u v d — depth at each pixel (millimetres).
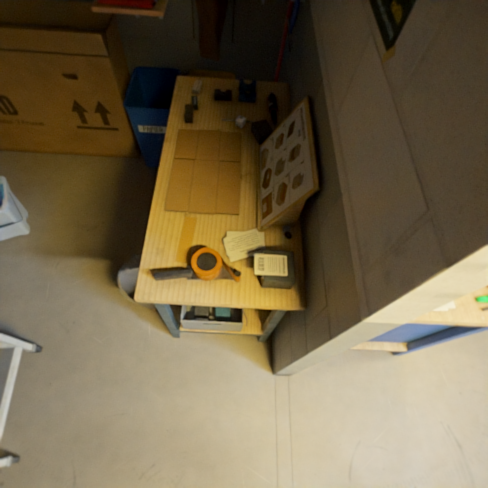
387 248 594
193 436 1585
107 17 1790
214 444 1573
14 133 2245
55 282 1934
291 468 1540
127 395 1659
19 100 1996
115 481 1482
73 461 1511
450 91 442
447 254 434
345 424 1642
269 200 1237
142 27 1893
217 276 1143
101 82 1865
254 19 1832
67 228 2117
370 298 650
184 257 1176
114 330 1815
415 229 511
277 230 1252
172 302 1109
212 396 1677
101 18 1794
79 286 1929
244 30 1887
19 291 1895
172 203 1280
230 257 1177
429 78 492
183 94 1612
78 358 1733
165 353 1770
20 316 1825
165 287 1118
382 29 656
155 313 1874
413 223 515
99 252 2044
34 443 1537
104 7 1457
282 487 1502
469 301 1061
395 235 567
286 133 1262
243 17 1825
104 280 1956
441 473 1559
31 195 2229
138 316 1861
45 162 2376
